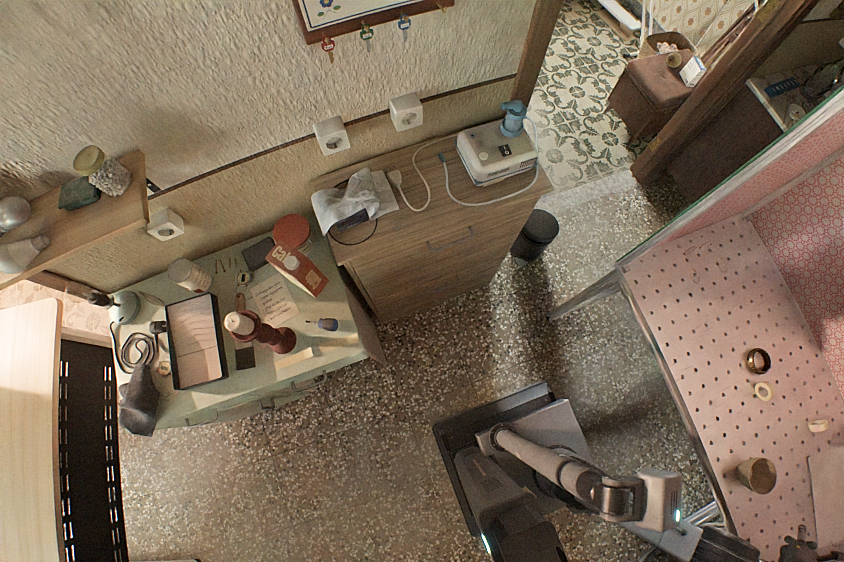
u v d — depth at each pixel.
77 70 0.460
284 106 0.699
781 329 0.957
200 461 1.583
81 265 0.877
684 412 0.925
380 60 0.679
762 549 0.779
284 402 1.504
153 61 0.506
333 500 1.527
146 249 0.939
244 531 1.489
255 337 0.757
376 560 1.447
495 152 0.842
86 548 1.033
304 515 1.509
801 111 1.115
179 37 0.491
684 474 1.498
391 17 0.585
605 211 1.900
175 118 0.620
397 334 1.739
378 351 1.486
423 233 0.877
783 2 0.887
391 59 0.686
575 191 1.938
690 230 1.003
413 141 0.956
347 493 1.535
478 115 0.945
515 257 1.784
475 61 0.762
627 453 1.542
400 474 1.554
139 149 0.646
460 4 0.616
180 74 0.547
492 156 0.839
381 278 1.088
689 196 1.719
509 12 0.663
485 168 0.834
